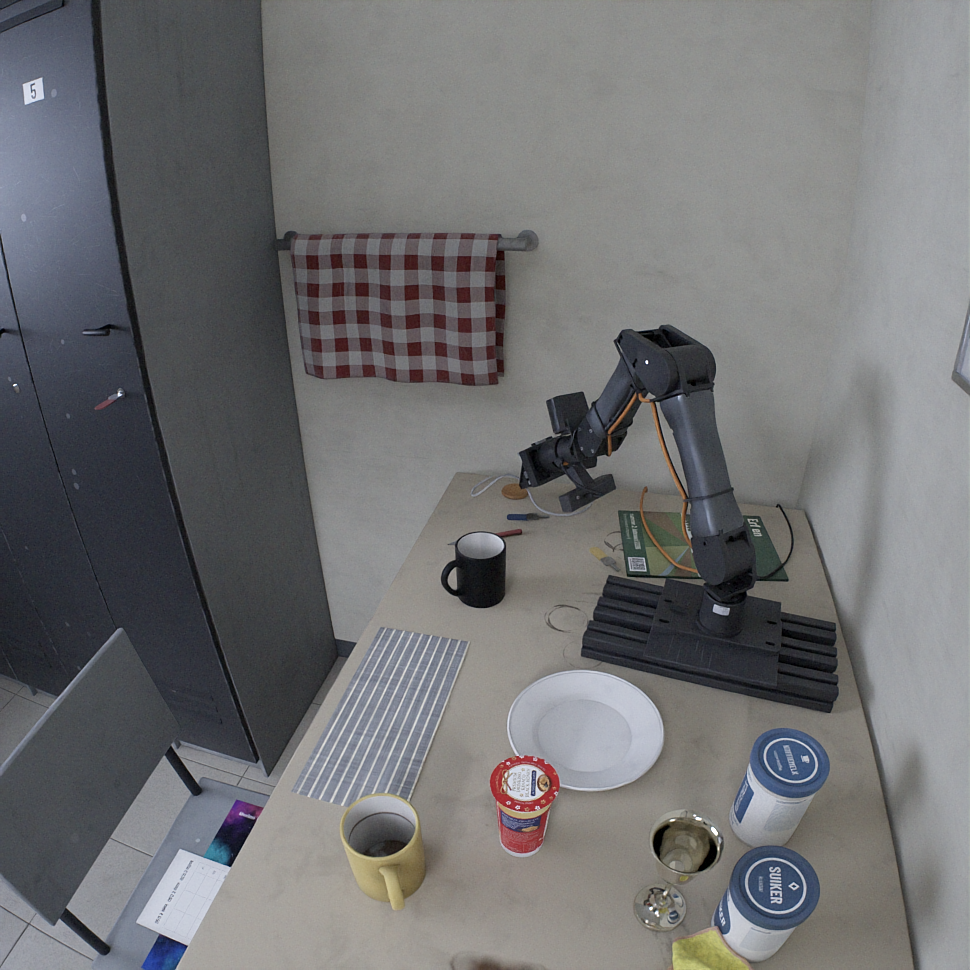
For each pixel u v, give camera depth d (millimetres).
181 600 1269
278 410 1483
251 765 1604
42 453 1167
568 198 1196
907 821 638
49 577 1367
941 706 622
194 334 1138
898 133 827
